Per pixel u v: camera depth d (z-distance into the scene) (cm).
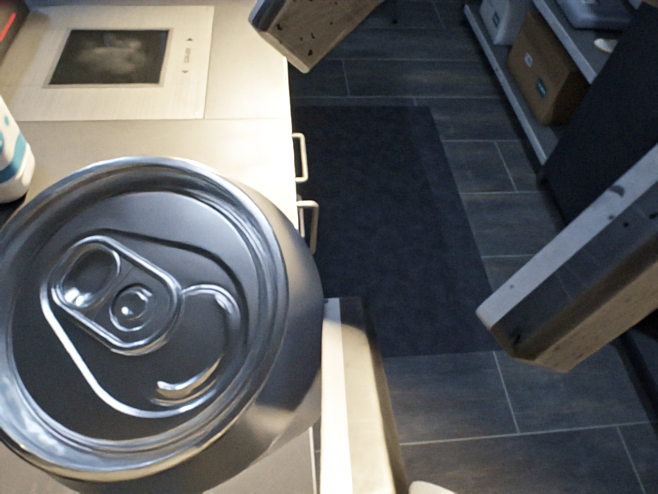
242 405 7.2
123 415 7.7
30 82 68.4
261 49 76.8
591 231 5.4
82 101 66.6
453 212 180.7
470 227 177.3
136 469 7.0
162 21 79.9
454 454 129.3
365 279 160.5
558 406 139.0
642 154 132.8
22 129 62.5
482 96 225.9
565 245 5.6
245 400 7.2
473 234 175.5
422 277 162.5
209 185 8.8
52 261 8.6
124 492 7.8
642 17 130.4
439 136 206.6
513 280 5.9
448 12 271.3
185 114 66.3
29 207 8.5
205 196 9.1
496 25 228.4
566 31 169.6
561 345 5.8
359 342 7.5
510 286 6.0
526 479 126.6
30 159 56.0
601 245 5.3
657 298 6.2
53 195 8.6
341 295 156.3
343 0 11.9
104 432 7.6
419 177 190.6
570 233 5.6
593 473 128.4
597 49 163.8
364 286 158.9
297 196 114.5
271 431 8.2
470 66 240.2
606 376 145.5
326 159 193.2
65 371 7.9
